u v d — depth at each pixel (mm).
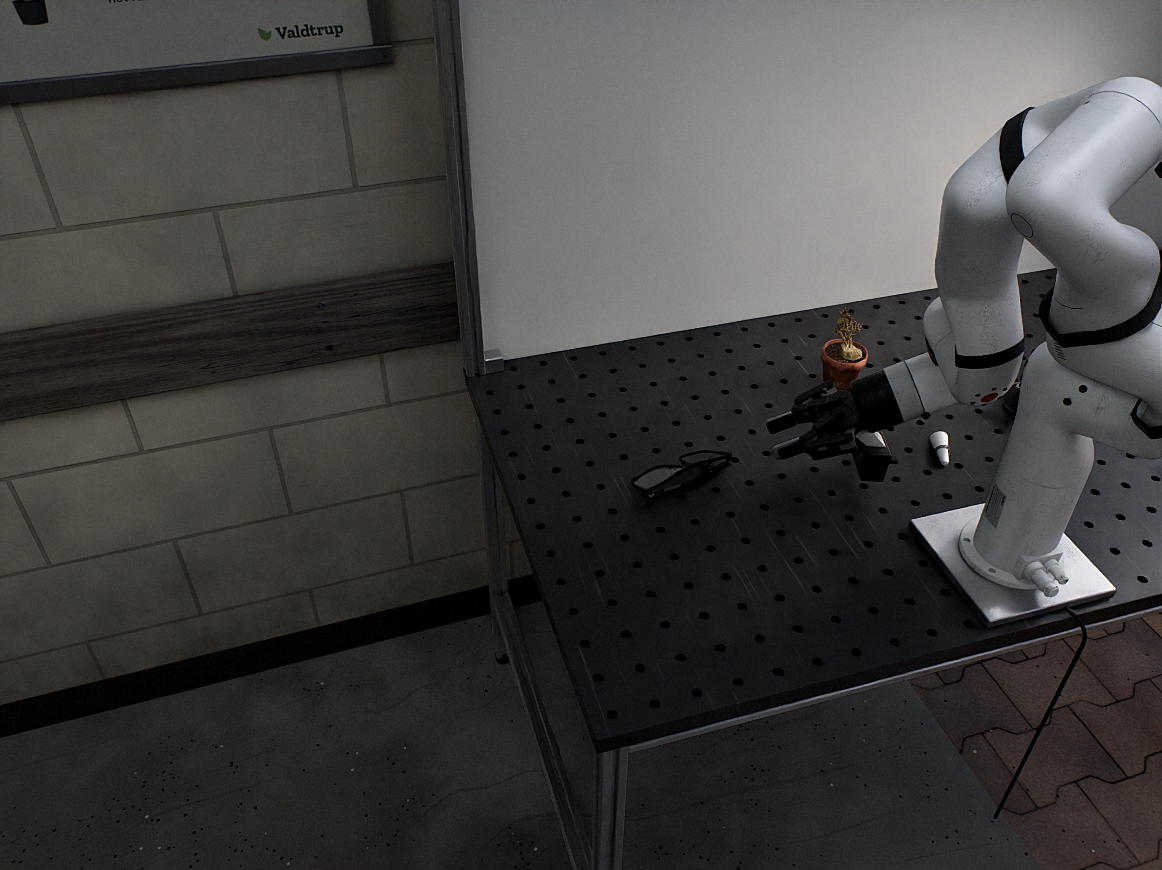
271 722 1939
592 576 1268
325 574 1924
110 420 1573
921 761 1884
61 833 1762
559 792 1592
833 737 1922
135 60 1267
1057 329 1001
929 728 1940
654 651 1178
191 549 1782
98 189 1354
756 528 1336
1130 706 1983
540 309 1586
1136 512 1365
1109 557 1300
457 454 1847
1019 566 1227
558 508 1362
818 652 1179
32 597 1733
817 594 1248
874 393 1291
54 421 1543
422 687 2003
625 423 1505
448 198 1426
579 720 1947
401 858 1731
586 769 1866
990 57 1542
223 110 1344
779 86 1467
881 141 1578
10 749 1890
